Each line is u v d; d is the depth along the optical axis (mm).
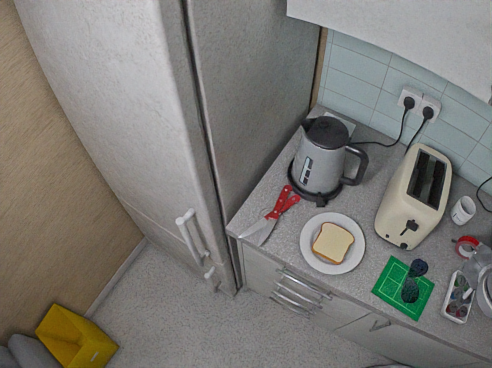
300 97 1005
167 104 472
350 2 472
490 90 408
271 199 926
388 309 724
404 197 697
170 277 1710
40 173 924
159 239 1466
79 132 916
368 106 1013
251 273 1276
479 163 849
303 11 547
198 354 1462
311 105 1185
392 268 785
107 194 1327
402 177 730
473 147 827
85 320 1409
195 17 390
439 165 767
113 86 529
